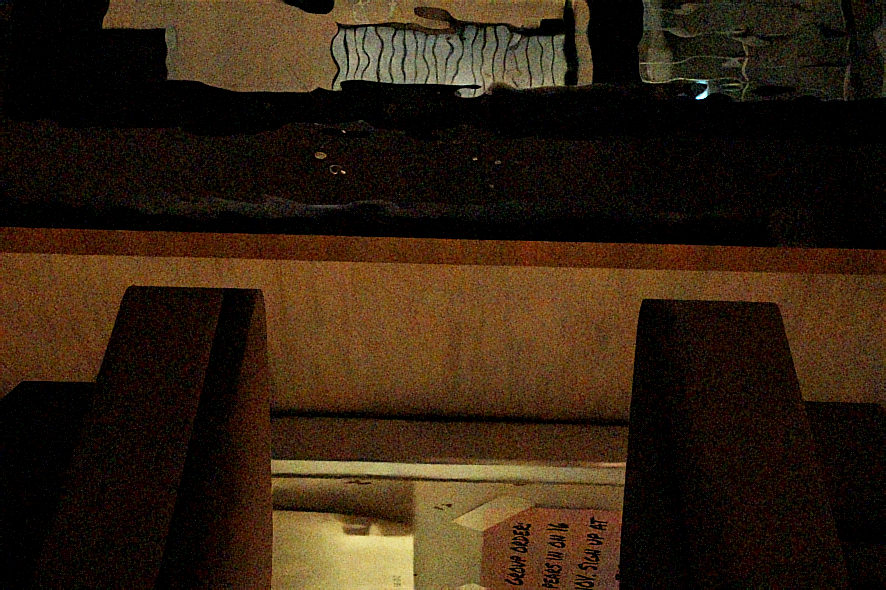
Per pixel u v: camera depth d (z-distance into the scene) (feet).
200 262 2.551
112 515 0.268
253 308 0.317
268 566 0.355
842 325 2.662
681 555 0.265
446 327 2.699
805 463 0.282
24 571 0.280
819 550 0.264
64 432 0.308
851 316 2.638
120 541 0.263
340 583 3.328
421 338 2.731
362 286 2.598
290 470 2.929
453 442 2.902
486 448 2.898
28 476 0.298
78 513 0.268
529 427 2.914
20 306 2.675
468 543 3.171
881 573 0.282
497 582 3.323
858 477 0.302
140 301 0.318
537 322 2.678
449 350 2.762
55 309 2.681
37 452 0.303
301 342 2.752
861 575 0.281
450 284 2.587
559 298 2.614
